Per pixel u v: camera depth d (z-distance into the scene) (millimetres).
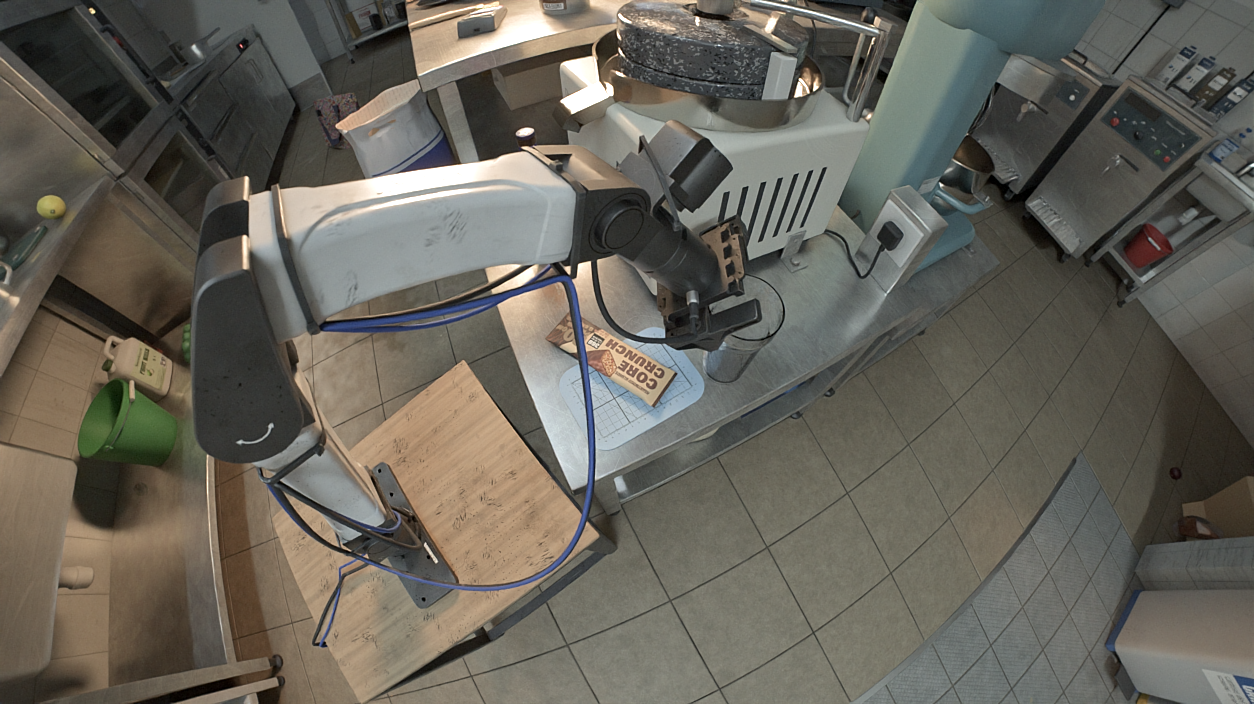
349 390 1253
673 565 1017
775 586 976
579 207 229
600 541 528
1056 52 401
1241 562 483
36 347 637
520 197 208
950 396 1215
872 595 937
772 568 1001
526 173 219
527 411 1222
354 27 2679
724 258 377
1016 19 323
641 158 297
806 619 926
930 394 1221
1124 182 1032
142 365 894
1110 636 715
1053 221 1420
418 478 497
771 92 395
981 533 980
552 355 605
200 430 125
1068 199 1343
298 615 884
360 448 514
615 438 546
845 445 1154
